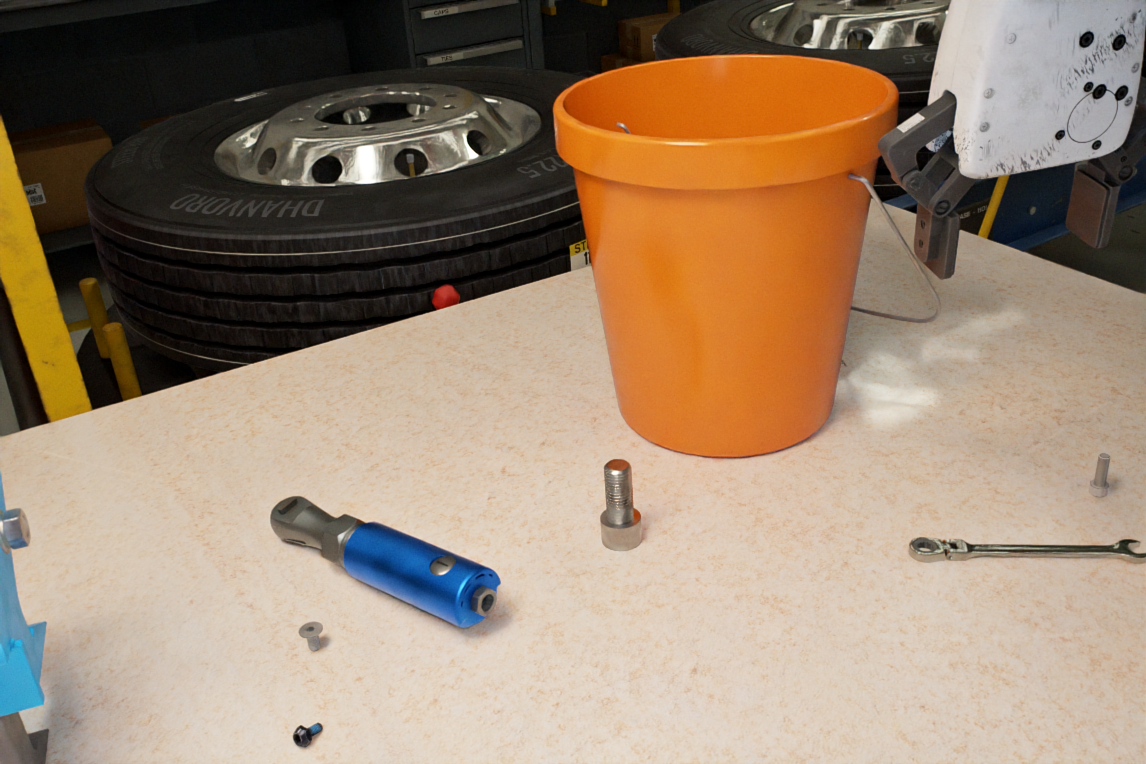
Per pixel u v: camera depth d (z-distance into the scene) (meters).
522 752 0.654
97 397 1.945
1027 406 0.957
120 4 3.238
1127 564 0.765
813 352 0.876
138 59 3.997
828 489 0.868
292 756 0.663
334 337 1.687
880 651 0.707
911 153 0.594
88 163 3.558
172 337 1.800
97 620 0.787
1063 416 0.939
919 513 0.833
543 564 0.809
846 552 0.798
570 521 0.854
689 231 0.801
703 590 0.772
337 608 0.781
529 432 0.975
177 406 1.062
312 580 0.811
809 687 0.684
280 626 0.768
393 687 0.708
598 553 0.816
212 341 1.742
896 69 2.158
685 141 0.758
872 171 0.836
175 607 0.794
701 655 0.715
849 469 0.891
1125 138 0.606
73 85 3.924
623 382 0.934
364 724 0.682
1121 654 0.691
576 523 0.851
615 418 0.986
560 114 0.840
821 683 0.686
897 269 1.230
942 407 0.965
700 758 0.641
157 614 0.789
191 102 4.146
